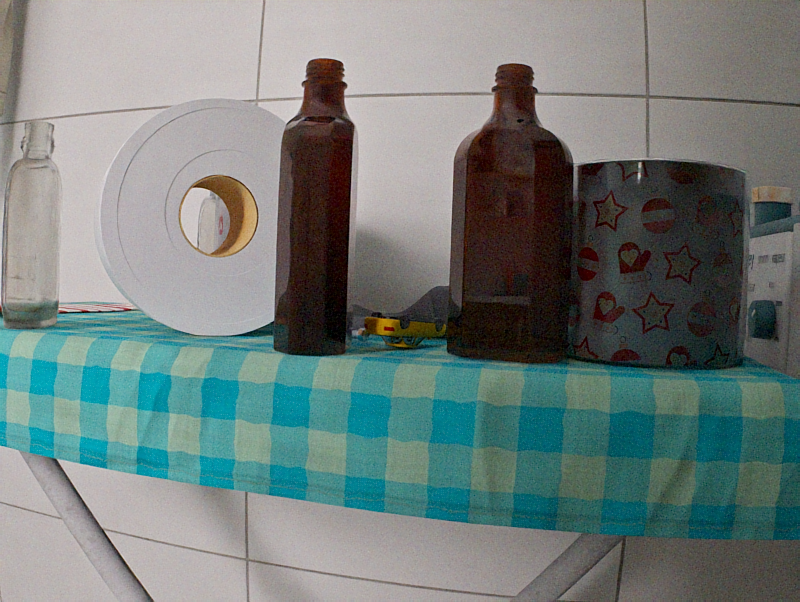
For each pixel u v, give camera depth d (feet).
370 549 2.400
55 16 2.668
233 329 1.447
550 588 1.669
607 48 2.159
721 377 1.070
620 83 2.154
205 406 1.124
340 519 2.423
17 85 2.723
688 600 2.143
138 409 1.156
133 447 1.156
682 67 2.103
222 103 1.409
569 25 2.185
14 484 2.787
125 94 2.584
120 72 2.588
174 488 2.580
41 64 2.688
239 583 2.530
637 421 0.969
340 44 2.371
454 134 2.288
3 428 1.232
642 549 2.179
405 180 2.331
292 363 1.115
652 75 2.128
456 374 1.057
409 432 1.042
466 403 1.030
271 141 1.462
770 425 0.924
